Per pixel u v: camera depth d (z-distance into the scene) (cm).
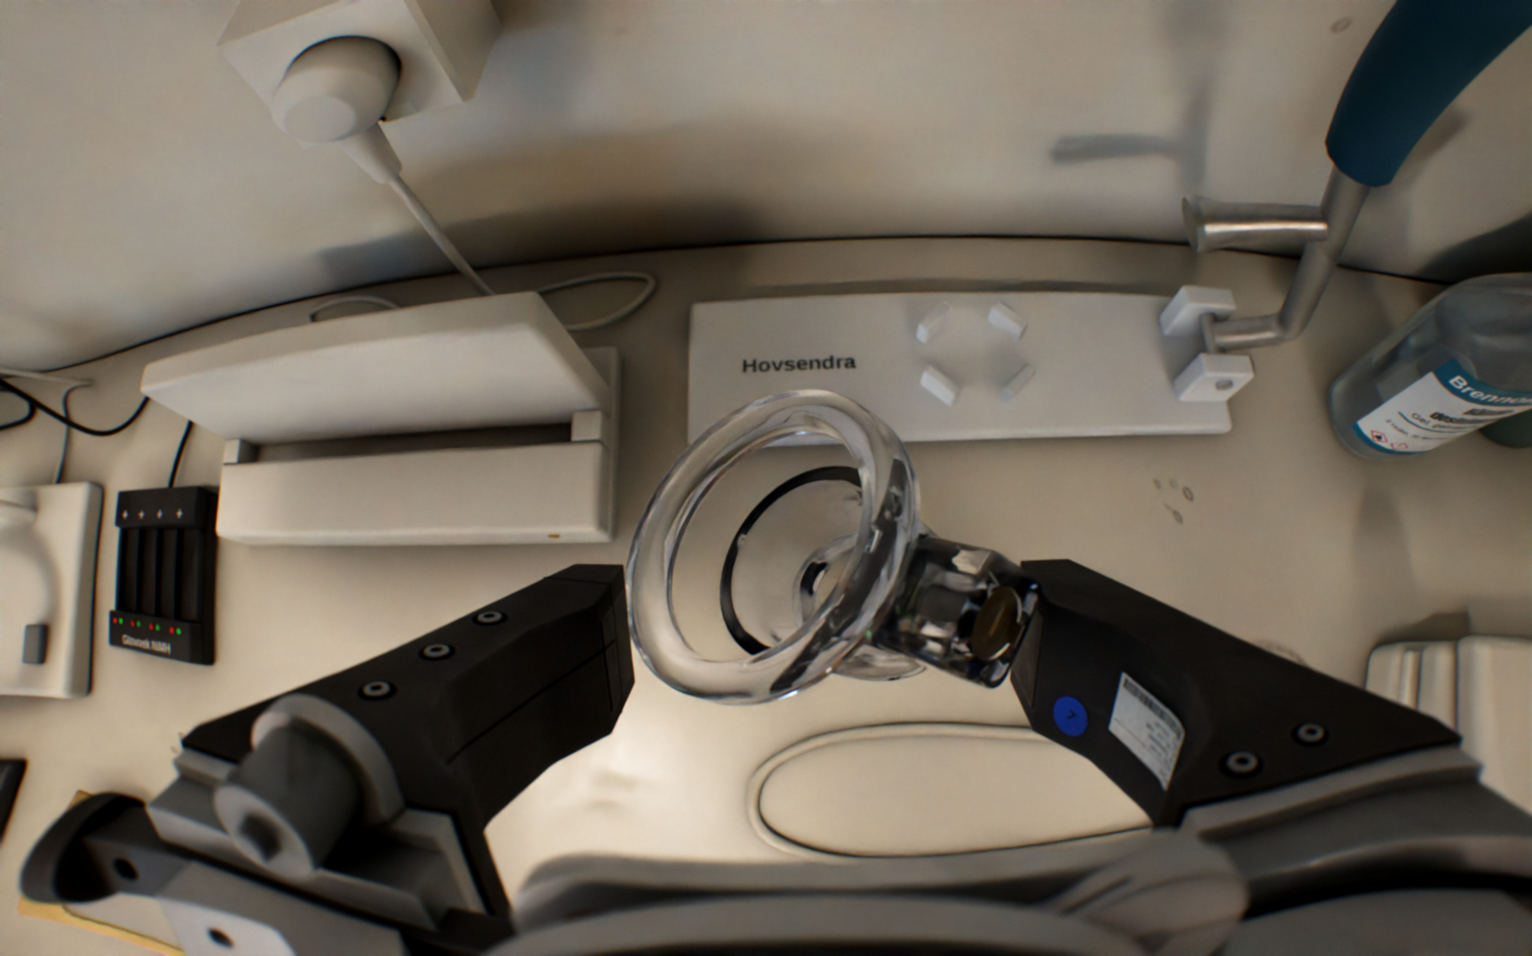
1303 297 24.5
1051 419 32.4
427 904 5.9
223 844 6.0
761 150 30.1
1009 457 33.3
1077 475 32.9
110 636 32.3
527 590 13.1
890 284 35.8
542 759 11.8
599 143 29.1
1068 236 36.2
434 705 9.1
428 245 35.7
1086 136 28.0
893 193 33.2
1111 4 19.7
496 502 31.5
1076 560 32.0
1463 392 21.7
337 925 5.6
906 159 30.7
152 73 18.9
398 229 33.9
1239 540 31.5
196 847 6.1
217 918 5.3
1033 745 30.2
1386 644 27.8
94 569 35.8
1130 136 27.6
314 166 27.5
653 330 36.2
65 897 6.0
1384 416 27.2
